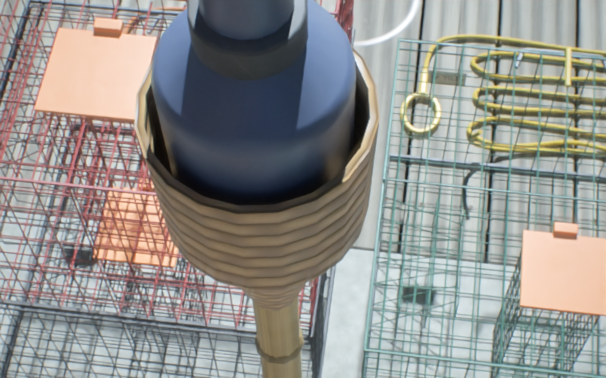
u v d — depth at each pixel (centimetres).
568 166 191.3
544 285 143.4
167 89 44.1
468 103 198.2
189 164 45.9
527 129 195.2
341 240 51.0
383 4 209.6
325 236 49.3
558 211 187.0
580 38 204.8
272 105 42.8
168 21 208.9
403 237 185.6
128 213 150.1
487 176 190.9
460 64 167.2
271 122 42.9
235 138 43.1
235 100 42.8
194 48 42.7
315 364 158.2
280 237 47.4
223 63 41.6
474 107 197.8
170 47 44.7
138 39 121.3
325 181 47.5
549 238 146.7
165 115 44.3
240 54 40.9
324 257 51.2
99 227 140.2
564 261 145.0
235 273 51.1
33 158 194.7
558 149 183.8
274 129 43.0
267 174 44.7
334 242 50.6
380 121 196.7
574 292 142.8
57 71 119.4
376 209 188.0
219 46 41.0
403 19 207.8
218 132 43.1
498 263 182.9
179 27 45.0
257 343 71.1
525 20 207.0
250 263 49.7
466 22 207.1
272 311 64.0
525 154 192.7
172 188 46.1
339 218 48.8
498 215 186.9
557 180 190.0
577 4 211.4
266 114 42.9
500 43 204.9
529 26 206.3
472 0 209.7
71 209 189.5
